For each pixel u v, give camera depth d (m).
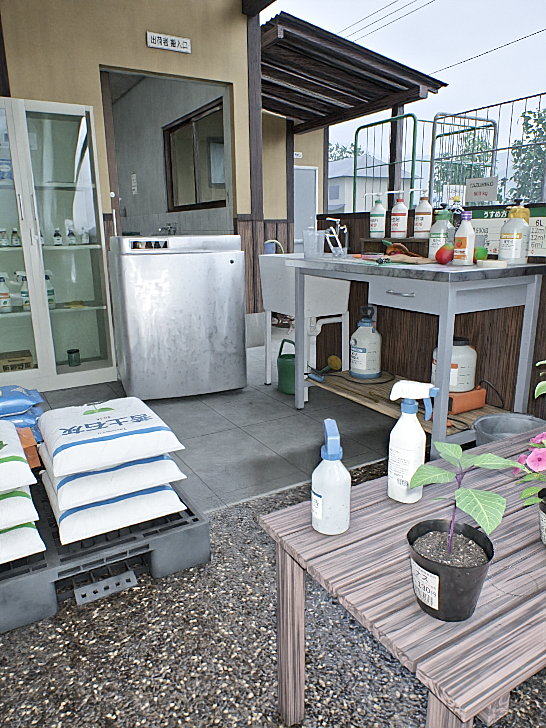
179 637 1.332
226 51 3.935
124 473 1.535
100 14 3.464
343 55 4.499
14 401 2.072
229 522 1.851
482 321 2.526
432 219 2.705
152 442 1.536
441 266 2.124
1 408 2.050
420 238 2.624
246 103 4.099
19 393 2.112
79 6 3.394
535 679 1.194
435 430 2.085
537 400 2.332
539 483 1.141
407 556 0.896
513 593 0.801
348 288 3.085
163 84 5.487
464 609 0.734
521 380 2.305
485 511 0.650
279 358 3.301
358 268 2.295
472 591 0.723
